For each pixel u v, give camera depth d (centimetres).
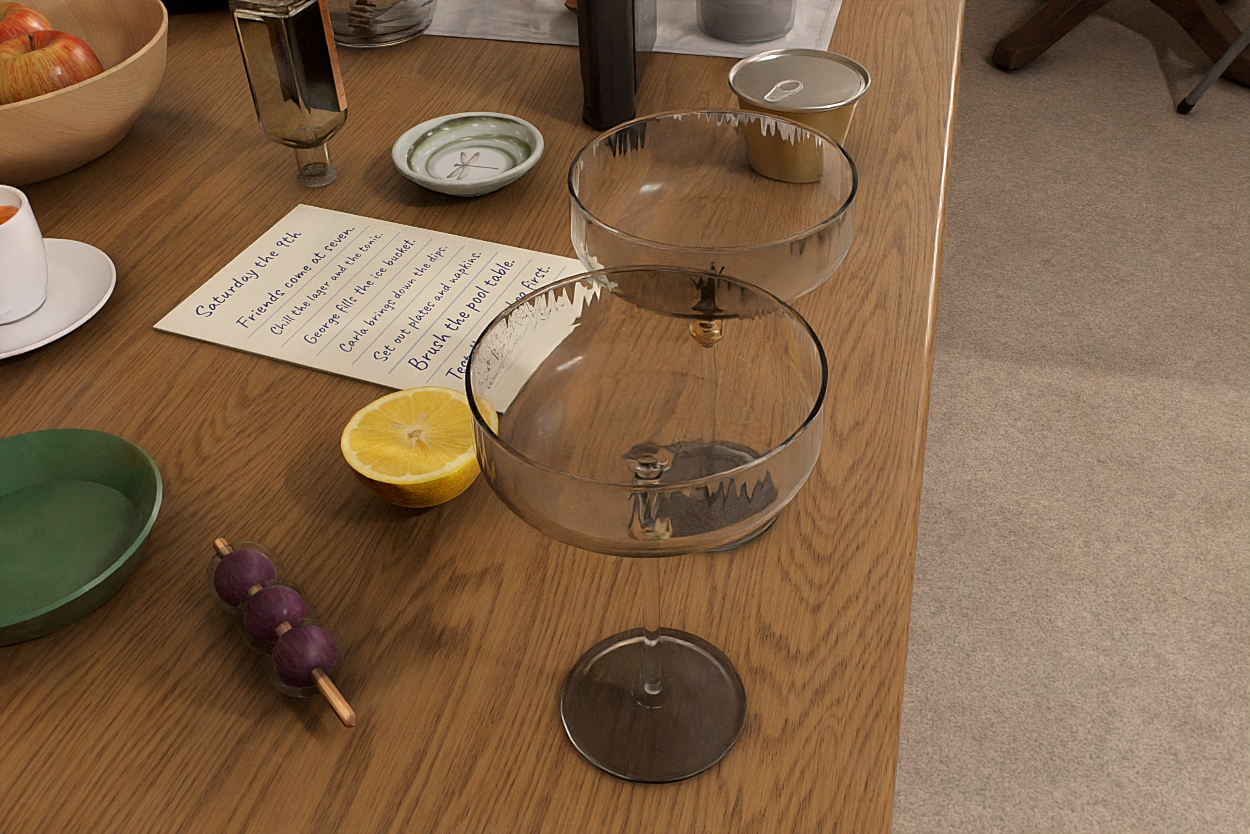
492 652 46.4
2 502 53.0
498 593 48.7
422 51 91.6
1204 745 127.8
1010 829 121.0
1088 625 140.9
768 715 43.7
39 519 52.1
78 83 70.6
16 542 51.0
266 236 70.7
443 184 70.9
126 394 59.7
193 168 78.0
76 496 53.1
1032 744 128.6
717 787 41.5
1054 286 195.4
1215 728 129.4
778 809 40.8
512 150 76.4
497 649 46.5
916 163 75.6
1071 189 219.4
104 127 74.1
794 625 47.0
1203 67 257.6
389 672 45.8
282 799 41.7
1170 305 190.2
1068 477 160.4
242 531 52.0
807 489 52.9
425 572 49.7
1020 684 134.6
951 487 159.6
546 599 48.4
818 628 46.8
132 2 83.1
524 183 75.1
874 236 69.0
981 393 174.7
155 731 44.0
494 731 43.6
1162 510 155.1
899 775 126.1
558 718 43.9
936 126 79.4
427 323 63.3
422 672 45.7
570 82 86.5
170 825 41.0
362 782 42.1
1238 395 172.5
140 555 49.3
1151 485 158.7
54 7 85.4
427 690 45.1
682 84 85.7
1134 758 126.9
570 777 42.0
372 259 68.4
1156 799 123.1
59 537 51.2
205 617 48.2
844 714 43.7
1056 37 258.6
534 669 45.7
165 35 77.7
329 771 42.5
